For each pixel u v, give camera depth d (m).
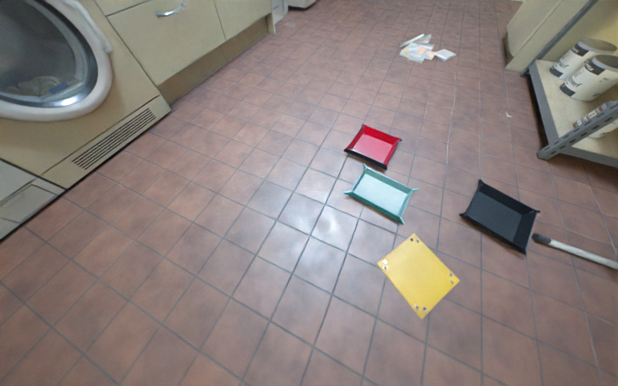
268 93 1.211
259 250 0.699
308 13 1.929
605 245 0.709
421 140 0.993
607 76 0.909
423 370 0.529
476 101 1.167
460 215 0.749
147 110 0.986
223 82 1.276
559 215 0.772
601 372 0.527
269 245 0.709
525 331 0.574
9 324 0.583
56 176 0.776
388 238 0.723
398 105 1.147
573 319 0.590
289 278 0.650
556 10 1.086
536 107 1.137
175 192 0.829
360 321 0.587
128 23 0.807
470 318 0.591
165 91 1.097
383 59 1.438
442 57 1.417
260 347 0.555
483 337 0.567
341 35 1.659
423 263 0.673
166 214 0.774
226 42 1.340
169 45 0.975
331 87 1.245
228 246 0.707
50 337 0.567
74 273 0.659
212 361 0.539
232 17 1.239
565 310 0.602
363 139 0.991
